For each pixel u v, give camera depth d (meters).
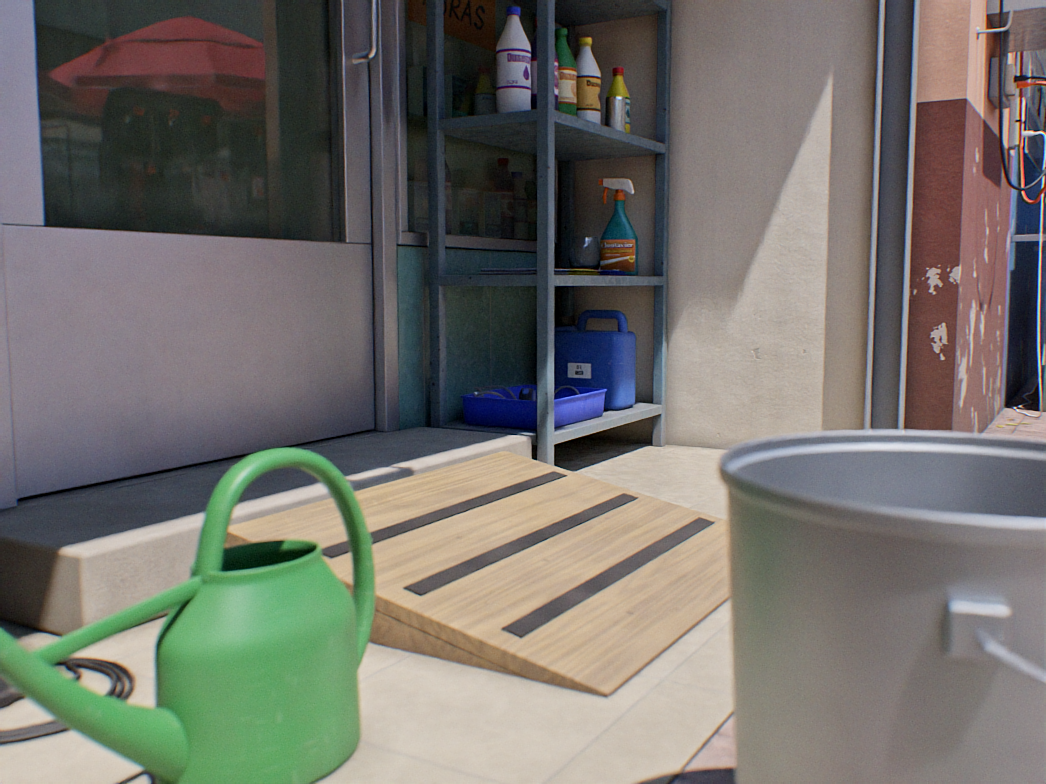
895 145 2.464
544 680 1.145
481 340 2.618
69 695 0.772
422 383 2.403
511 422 2.344
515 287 2.753
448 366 2.493
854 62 2.503
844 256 2.558
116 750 0.815
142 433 1.748
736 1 2.640
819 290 2.598
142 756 0.829
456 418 2.536
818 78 2.551
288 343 2.046
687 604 1.392
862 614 0.535
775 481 0.751
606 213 2.888
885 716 0.534
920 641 0.518
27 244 1.545
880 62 2.427
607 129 2.415
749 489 0.591
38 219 1.558
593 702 1.094
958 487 0.772
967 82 2.376
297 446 2.091
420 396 2.398
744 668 0.629
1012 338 3.830
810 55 2.556
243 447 1.954
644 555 1.553
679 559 1.568
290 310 2.046
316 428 2.132
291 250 2.040
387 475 1.789
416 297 2.364
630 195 2.845
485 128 2.288
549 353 2.221
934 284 2.454
